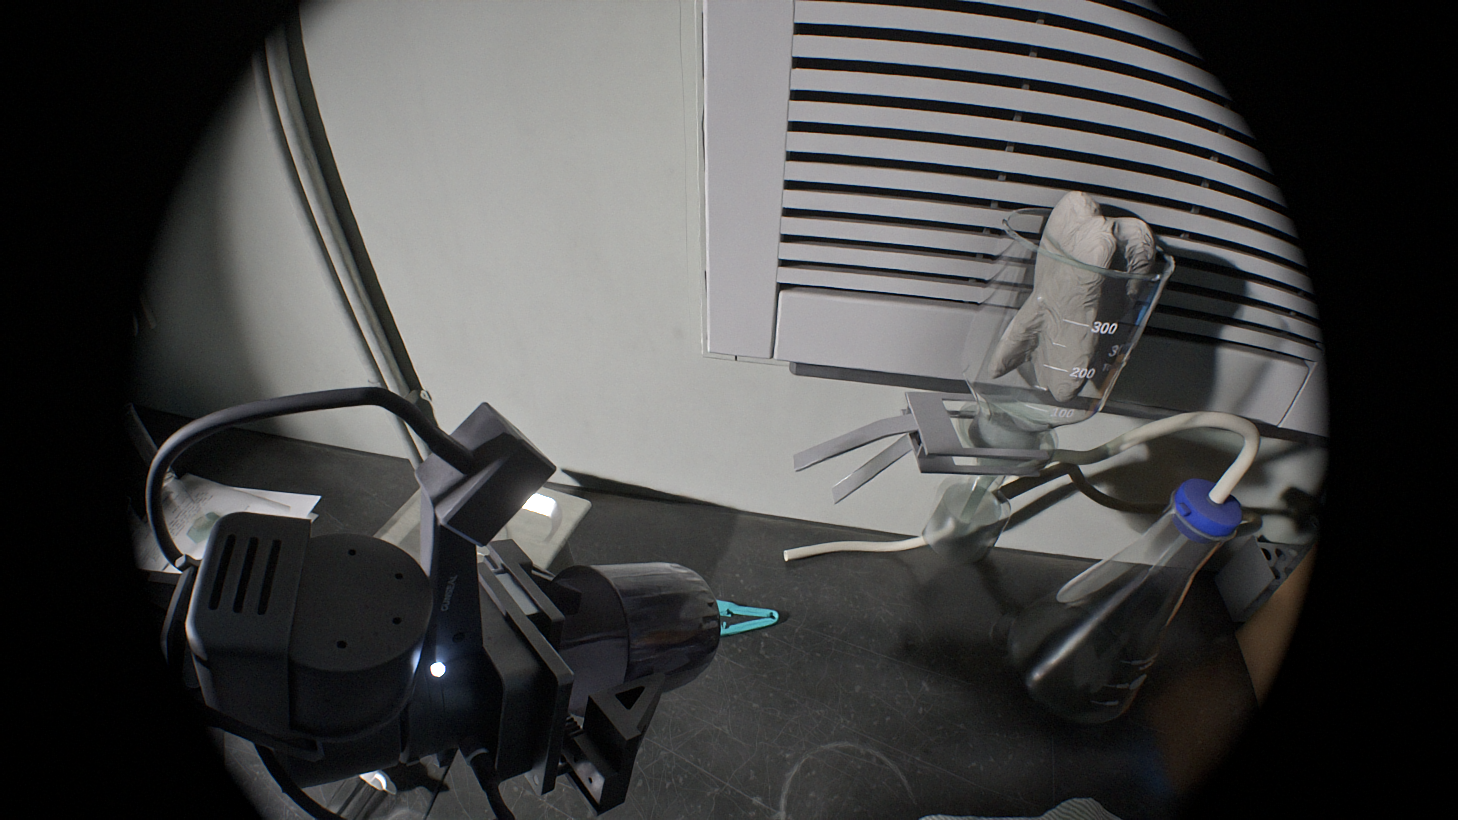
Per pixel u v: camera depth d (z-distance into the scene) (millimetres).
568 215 430
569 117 378
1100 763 406
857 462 549
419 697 201
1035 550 587
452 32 348
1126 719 434
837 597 542
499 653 222
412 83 376
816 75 236
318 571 164
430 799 387
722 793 402
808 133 254
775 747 430
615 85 358
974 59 218
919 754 423
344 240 471
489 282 488
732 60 238
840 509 601
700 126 355
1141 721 431
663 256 440
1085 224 220
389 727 190
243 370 647
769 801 398
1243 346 280
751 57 236
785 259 317
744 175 273
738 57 237
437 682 208
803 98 259
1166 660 474
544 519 501
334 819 155
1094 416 459
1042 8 198
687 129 371
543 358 536
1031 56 219
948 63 222
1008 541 585
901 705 456
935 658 490
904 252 288
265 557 149
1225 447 449
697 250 431
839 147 256
